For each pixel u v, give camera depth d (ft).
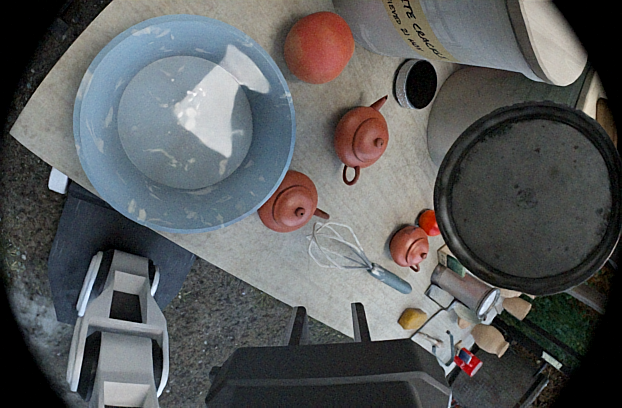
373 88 1.360
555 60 0.639
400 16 0.848
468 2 0.619
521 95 1.144
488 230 0.421
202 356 4.650
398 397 0.343
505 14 0.551
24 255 2.777
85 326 1.618
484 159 0.431
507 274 0.393
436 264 2.326
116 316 1.951
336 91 1.269
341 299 1.861
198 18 0.682
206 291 4.212
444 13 0.708
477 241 0.433
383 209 1.729
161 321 2.042
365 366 0.395
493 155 0.420
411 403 0.331
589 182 0.312
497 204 0.412
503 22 0.573
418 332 2.590
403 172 1.692
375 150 1.246
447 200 0.477
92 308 1.753
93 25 0.755
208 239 1.233
